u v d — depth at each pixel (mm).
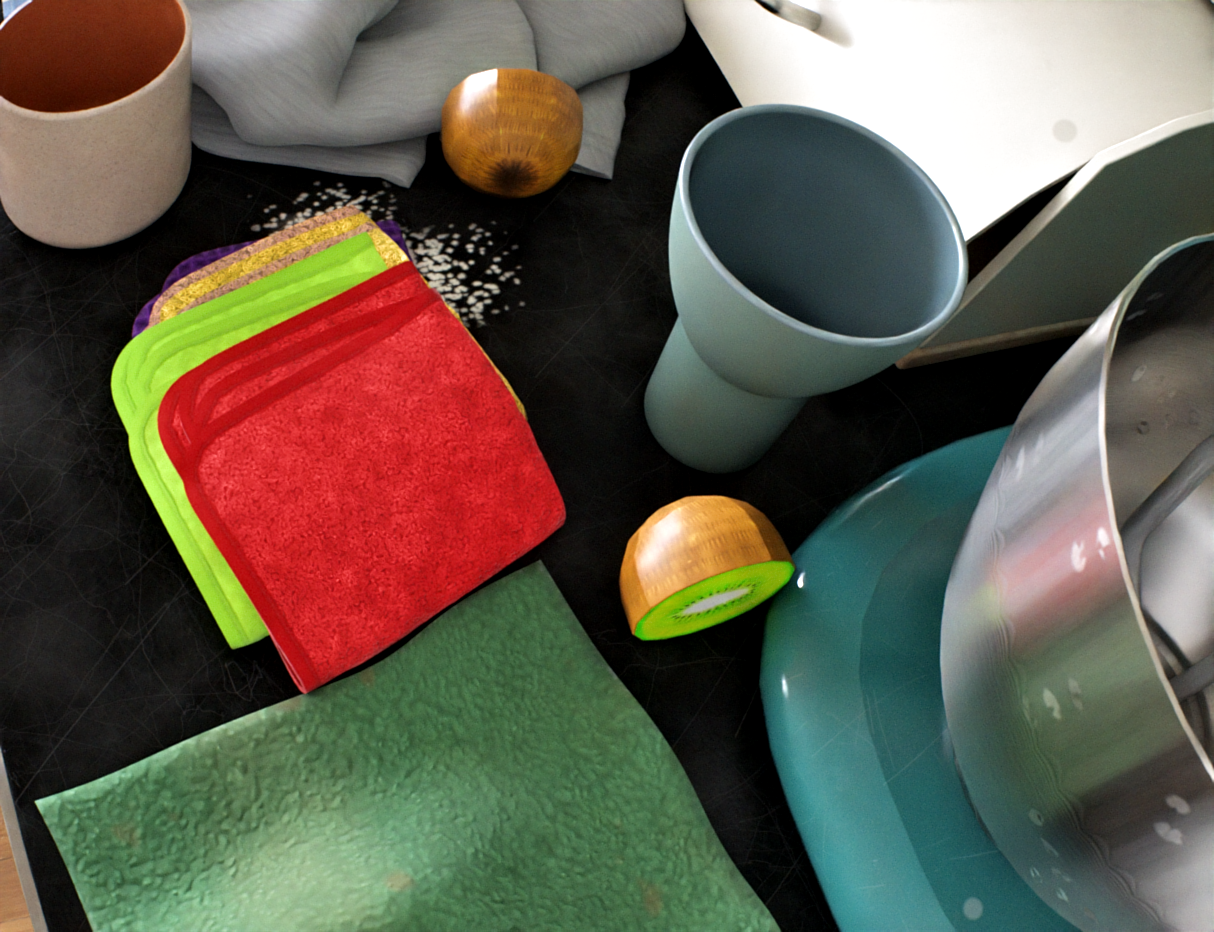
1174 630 404
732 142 376
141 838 344
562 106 446
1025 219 514
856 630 396
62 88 433
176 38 408
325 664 375
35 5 381
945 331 473
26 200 396
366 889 336
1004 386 506
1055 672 261
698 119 531
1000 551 287
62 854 335
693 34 557
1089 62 405
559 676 400
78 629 370
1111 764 248
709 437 427
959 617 318
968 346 492
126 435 402
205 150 461
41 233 411
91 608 374
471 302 458
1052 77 408
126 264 431
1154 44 403
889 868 366
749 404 404
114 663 369
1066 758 261
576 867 368
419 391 391
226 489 364
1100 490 246
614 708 395
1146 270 279
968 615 309
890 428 480
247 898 337
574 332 464
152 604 380
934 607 407
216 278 416
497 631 402
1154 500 341
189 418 374
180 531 368
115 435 401
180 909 335
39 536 379
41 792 345
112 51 427
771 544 383
